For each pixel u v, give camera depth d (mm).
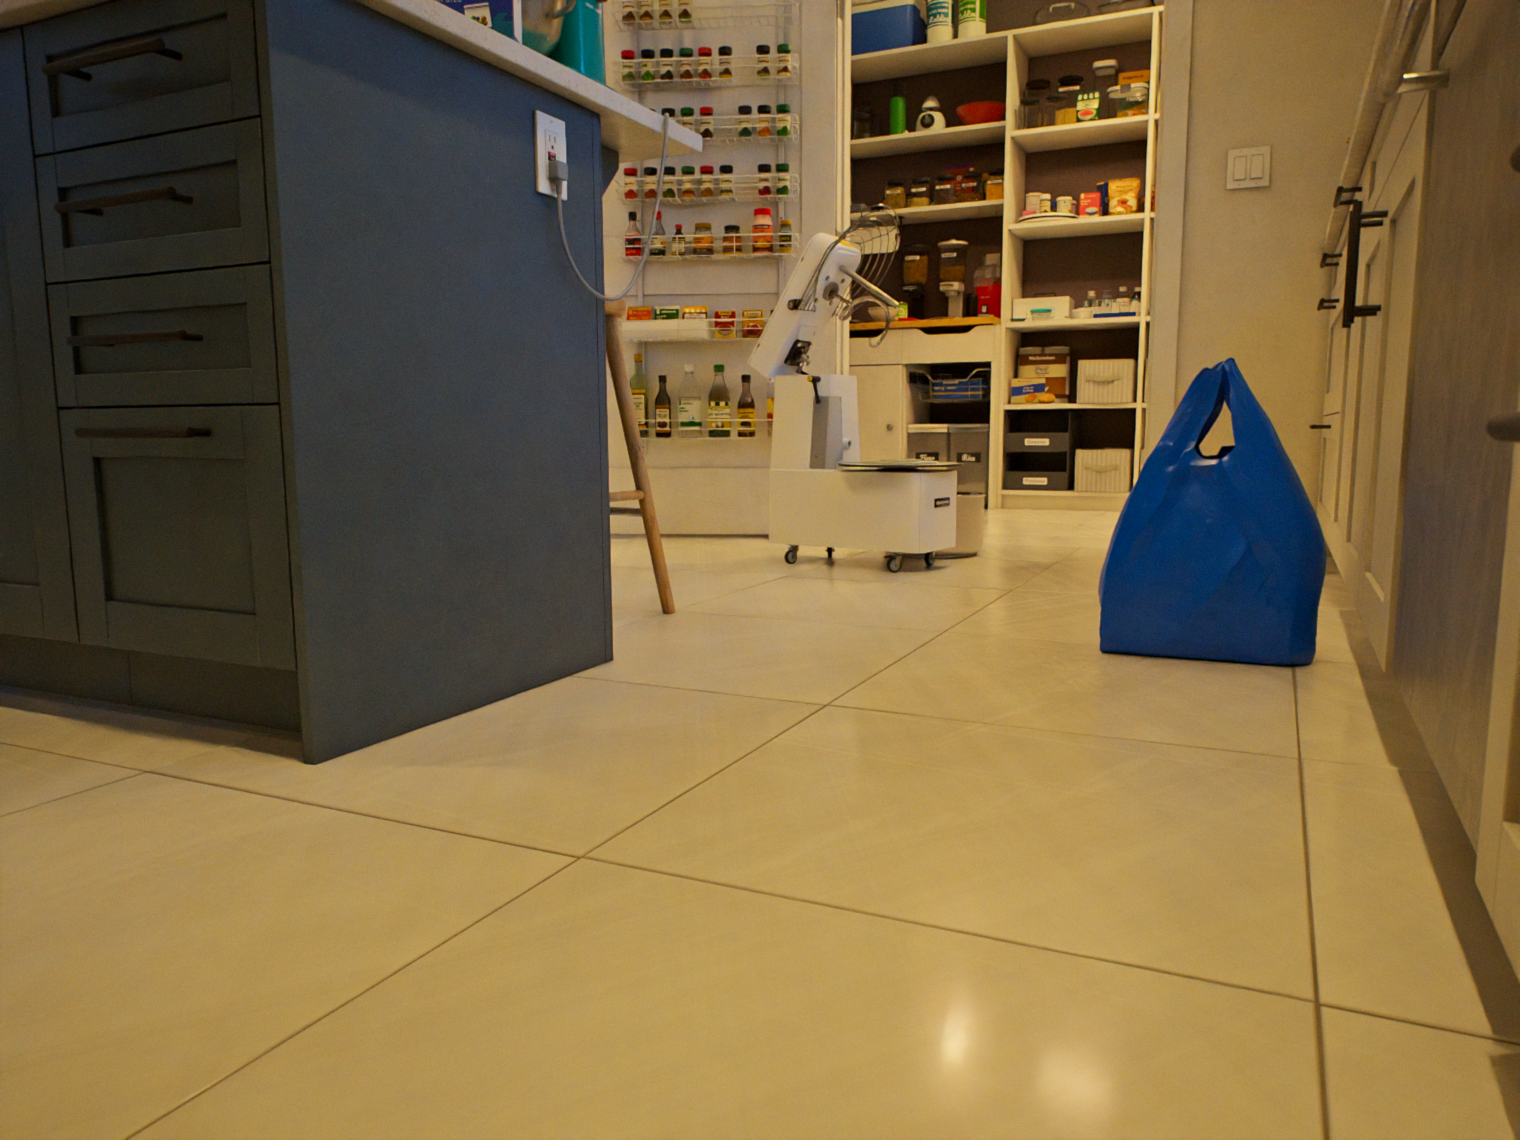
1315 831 1039
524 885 928
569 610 1702
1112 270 5180
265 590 1256
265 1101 628
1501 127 748
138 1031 703
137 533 1353
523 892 915
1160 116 3308
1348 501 1928
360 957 801
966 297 5075
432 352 1396
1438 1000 732
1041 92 5216
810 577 2835
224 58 1189
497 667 1549
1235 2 3150
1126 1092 633
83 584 1400
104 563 1382
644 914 868
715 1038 691
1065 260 5266
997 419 5131
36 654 1572
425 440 1393
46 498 1411
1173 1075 649
